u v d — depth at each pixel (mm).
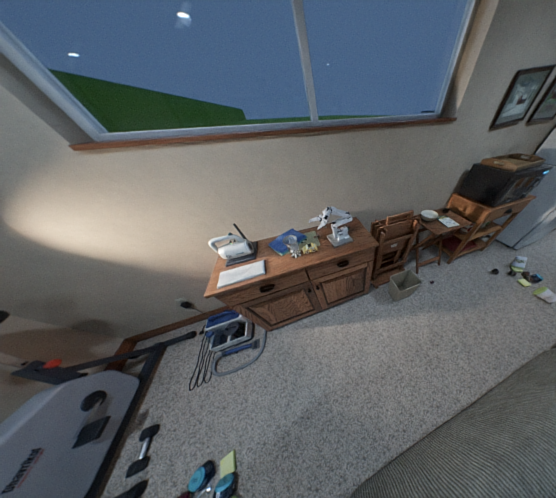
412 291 1485
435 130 1052
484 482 446
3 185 565
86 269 844
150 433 923
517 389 790
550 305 1473
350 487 797
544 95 1176
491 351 1215
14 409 795
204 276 1159
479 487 440
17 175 562
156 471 853
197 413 1015
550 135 1485
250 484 813
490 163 1259
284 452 886
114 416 890
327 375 1139
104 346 1163
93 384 853
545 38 914
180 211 823
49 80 528
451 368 1145
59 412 732
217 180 792
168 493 802
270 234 1125
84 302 960
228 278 835
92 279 889
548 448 465
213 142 692
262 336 1355
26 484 619
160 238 875
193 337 1347
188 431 958
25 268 746
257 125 785
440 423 948
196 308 1355
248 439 926
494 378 1095
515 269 1769
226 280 825
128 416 965
